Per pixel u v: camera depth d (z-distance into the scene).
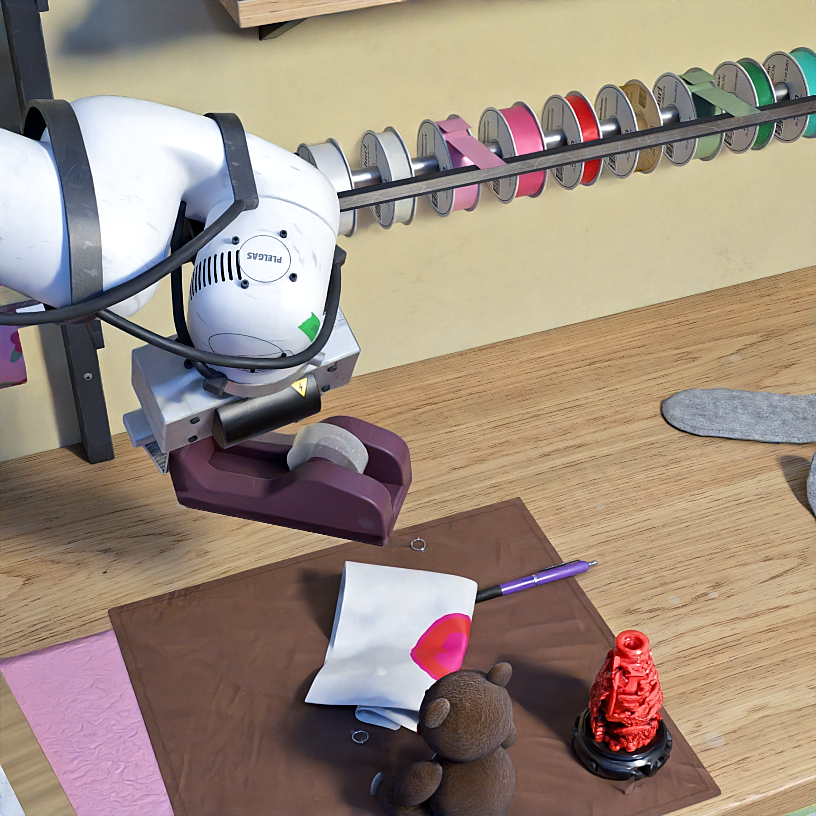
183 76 1.267
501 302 1.537
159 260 0.815
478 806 1.037
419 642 1.214
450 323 1.528
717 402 1.460
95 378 1.357
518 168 1.206
